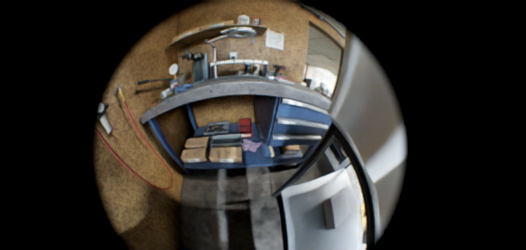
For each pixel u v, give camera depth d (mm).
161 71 246
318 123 495
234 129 1179
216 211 711
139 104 183
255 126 1236
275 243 490
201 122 1190
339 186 619
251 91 320
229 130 1164
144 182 271
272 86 302
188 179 895
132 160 184
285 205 587
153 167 410
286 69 678
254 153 942
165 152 599
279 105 407
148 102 273
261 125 773
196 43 268
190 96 283
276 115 458
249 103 1069
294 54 477
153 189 352
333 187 629
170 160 675
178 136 839
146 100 243
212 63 393
